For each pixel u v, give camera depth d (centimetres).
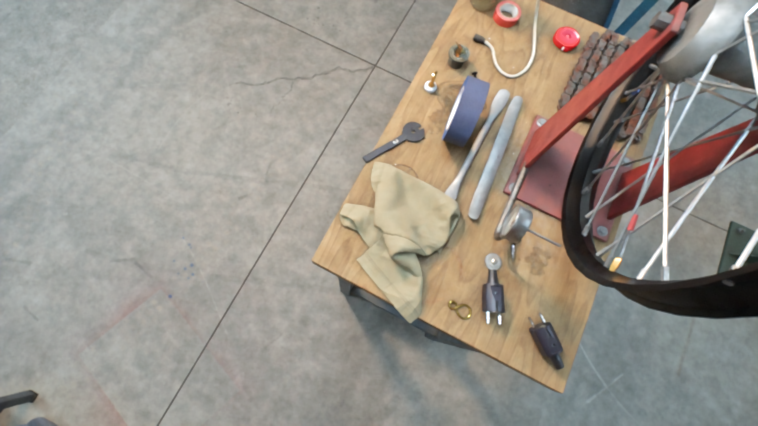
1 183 158.6
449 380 144.7
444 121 73.5
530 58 77.8
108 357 142.2
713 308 32.4
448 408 142.1
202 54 179.2
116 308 147.0
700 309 33.6
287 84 176.6
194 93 173.5
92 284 149.1
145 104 171.0
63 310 146.1
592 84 53.3
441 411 141.7
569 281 66.1
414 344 147.8
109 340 143.8
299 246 156.4
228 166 164.5
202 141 167.2
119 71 175.0
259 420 138.5
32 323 144.4
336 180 164.7
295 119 171.9
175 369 142.0
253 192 161.8
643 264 160.0
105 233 154.6
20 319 144.6
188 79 175.3
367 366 144.9
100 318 145.8
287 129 170.4
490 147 72.4
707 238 164.3
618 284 38.2
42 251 151.7
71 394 138.5
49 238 153.2
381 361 145.6
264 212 159.7
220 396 140.1
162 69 176.2
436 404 142.3
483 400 143.3
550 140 59.5
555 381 61.5
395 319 150.0
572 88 74.8
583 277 66.3
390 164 70.7
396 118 73.3
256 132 169.4
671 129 178.2
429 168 70.7
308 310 149.7
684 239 163.7
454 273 65.7
